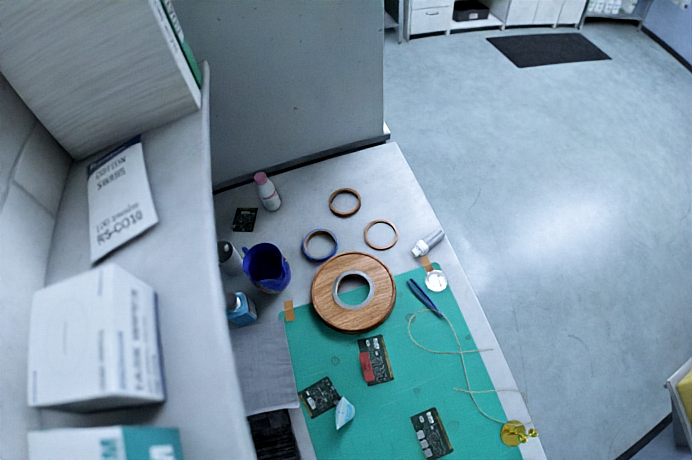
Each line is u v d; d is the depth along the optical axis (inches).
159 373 10.71
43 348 8.45
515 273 66.19
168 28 14.95
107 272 9.94
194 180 15.94
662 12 111.84
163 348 11.59
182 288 12.91
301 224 35.54
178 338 11.81
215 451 9.61
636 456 39.78
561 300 62.18
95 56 13.25
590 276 64.18
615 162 80.54
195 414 10.29
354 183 37.93
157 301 12.54
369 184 37.74
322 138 39.03
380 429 24.80
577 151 83.00
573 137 85.89
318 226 35.29
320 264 33.02
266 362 28.21
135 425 9.96
